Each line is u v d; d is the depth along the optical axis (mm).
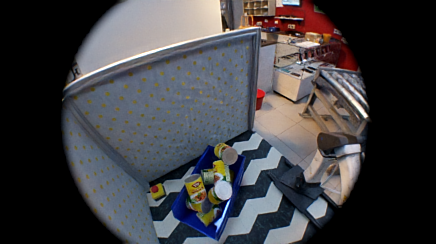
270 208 622
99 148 501
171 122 652
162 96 559
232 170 725
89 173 371
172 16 968
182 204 583
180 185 773
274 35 3333
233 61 638
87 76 361
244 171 792
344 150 320
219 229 488
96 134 473
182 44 459
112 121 505
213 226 588
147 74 483
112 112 487
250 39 615
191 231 588
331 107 1410
